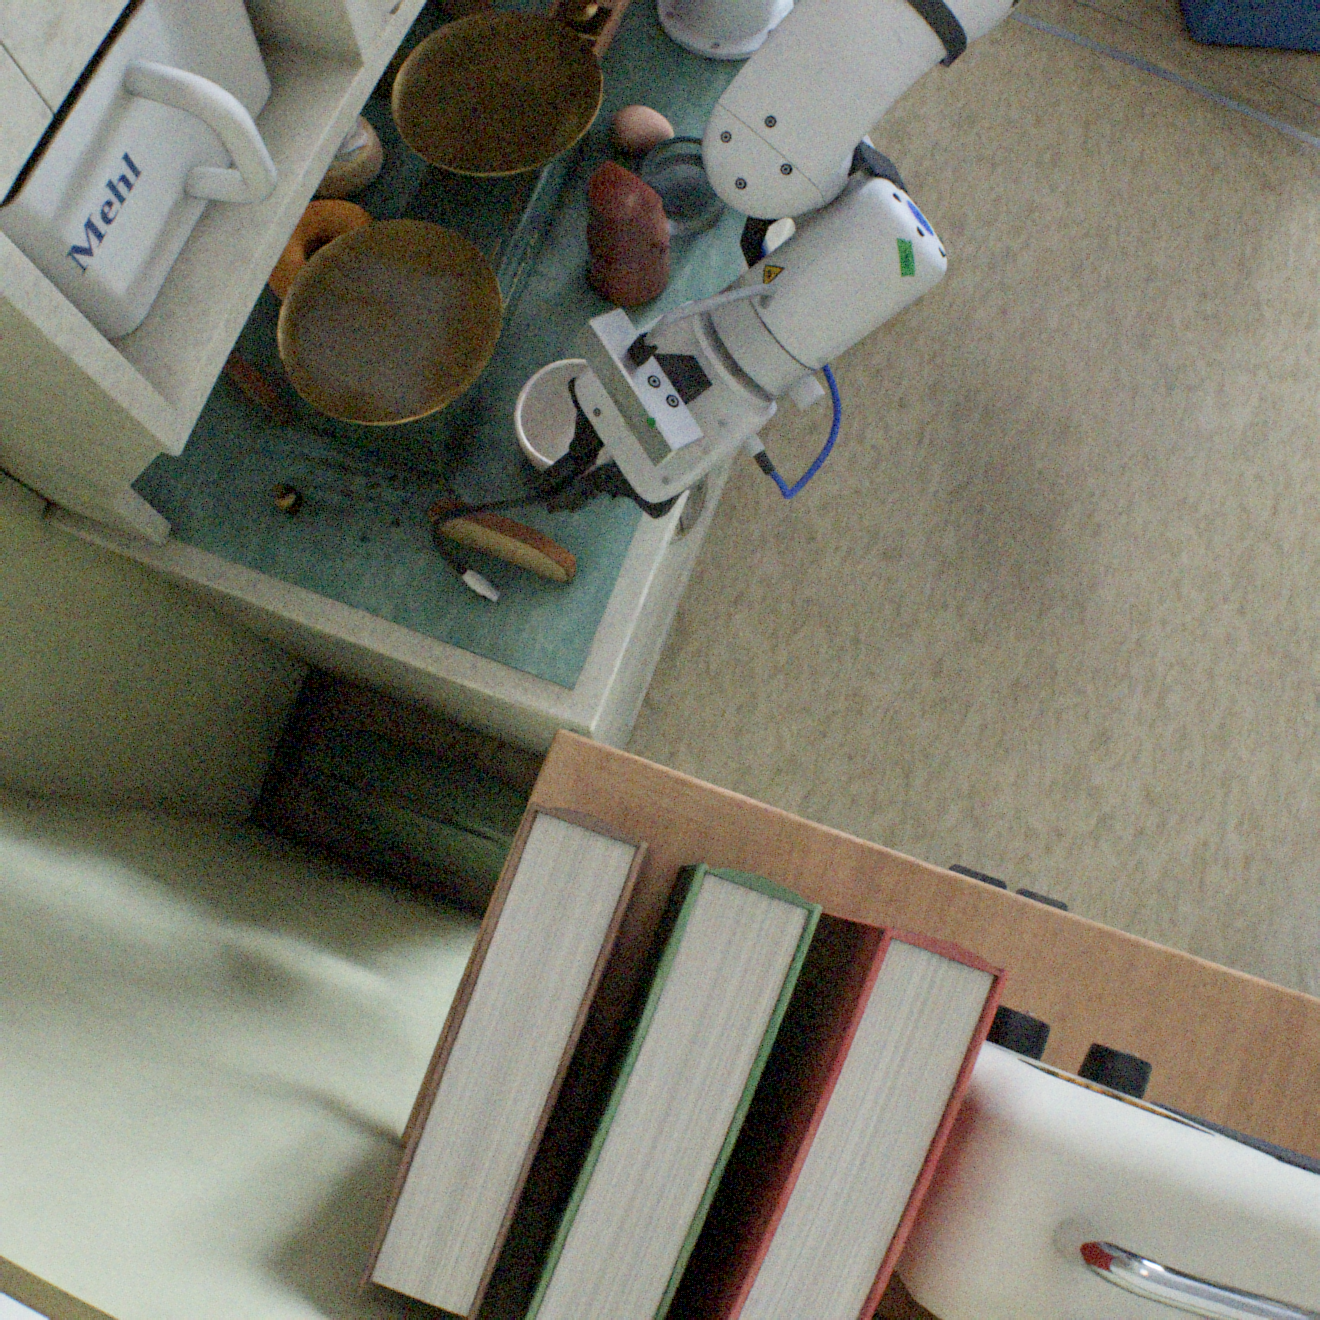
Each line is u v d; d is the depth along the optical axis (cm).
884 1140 26.6
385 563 86.6
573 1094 46.4
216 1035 51.5
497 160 80.4
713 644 174.4
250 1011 58.7
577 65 82.1
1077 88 194.3
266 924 86.8
